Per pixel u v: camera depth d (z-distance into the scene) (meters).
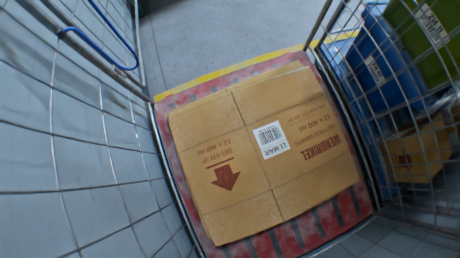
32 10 0.140
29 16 0.178
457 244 0.163
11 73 0.148
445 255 0.175
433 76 0.314
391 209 0.582
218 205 0.572
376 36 0.453
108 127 0.453
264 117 0.627
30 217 0.133
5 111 0.133
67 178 0.246
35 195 0.159
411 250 0.301
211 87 0.712
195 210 0.620
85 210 0.259
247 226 0.555
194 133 0.624
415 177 0.449
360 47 0.584
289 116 0.624
